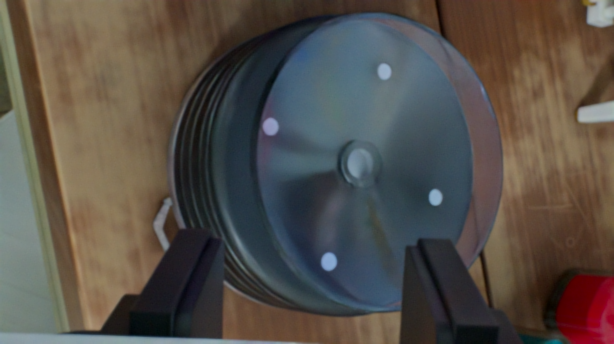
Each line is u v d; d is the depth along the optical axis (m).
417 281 0.118
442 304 0.107
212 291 0.122
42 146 0.253
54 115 0.243
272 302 0.246
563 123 0.339
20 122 0.395
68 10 0.247
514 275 0.322
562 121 0.339
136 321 0.098
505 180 0.323
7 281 0.612
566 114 0.340
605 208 0.348
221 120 0.223
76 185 0.245
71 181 0.245
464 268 0.118
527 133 0.329
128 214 0.252
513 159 0.325
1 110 1.045
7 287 0.612
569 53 0.342
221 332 0.137
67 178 0.244
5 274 0.612
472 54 0.318
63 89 0.245
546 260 0.331
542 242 0.330
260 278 0.227
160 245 0.256
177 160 0.245
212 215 0.227
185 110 0.249
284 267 0.229
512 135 0.326
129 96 0.254
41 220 0.389
